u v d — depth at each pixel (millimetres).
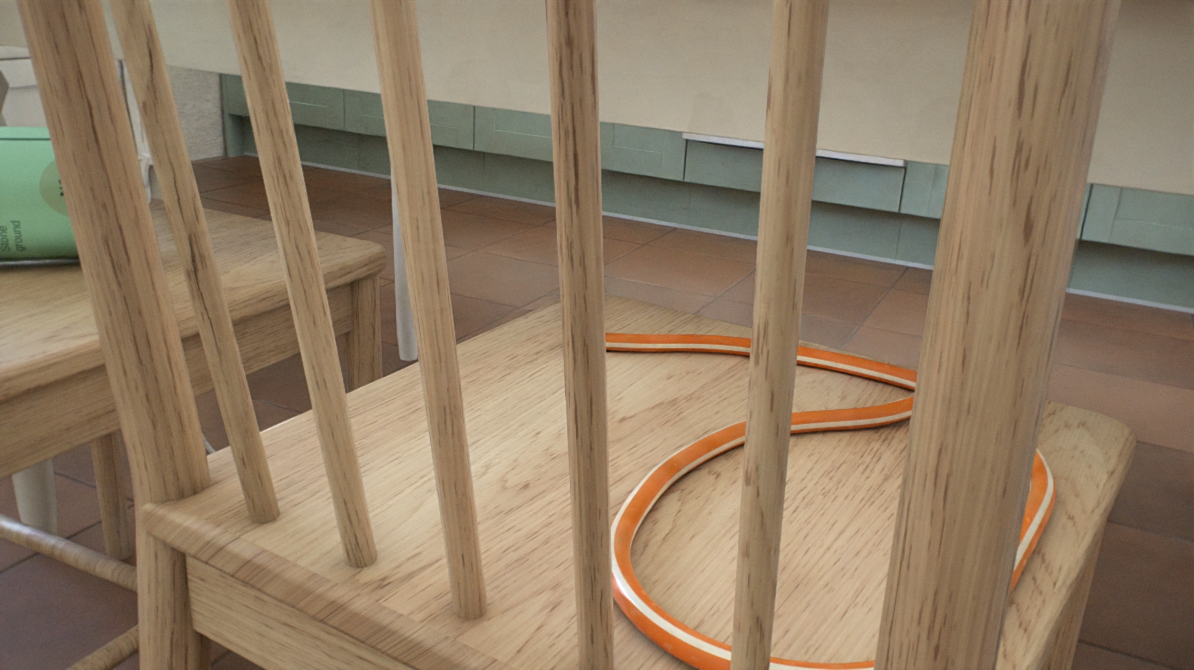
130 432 481
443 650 405
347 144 3451
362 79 851
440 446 380
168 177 403
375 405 612
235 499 500
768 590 324
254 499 474
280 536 471
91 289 452
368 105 3297
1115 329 2308
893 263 2745
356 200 3091
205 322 432
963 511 260
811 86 246
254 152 3645
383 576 445
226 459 538
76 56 408
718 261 2666
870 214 2738
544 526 492
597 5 740
